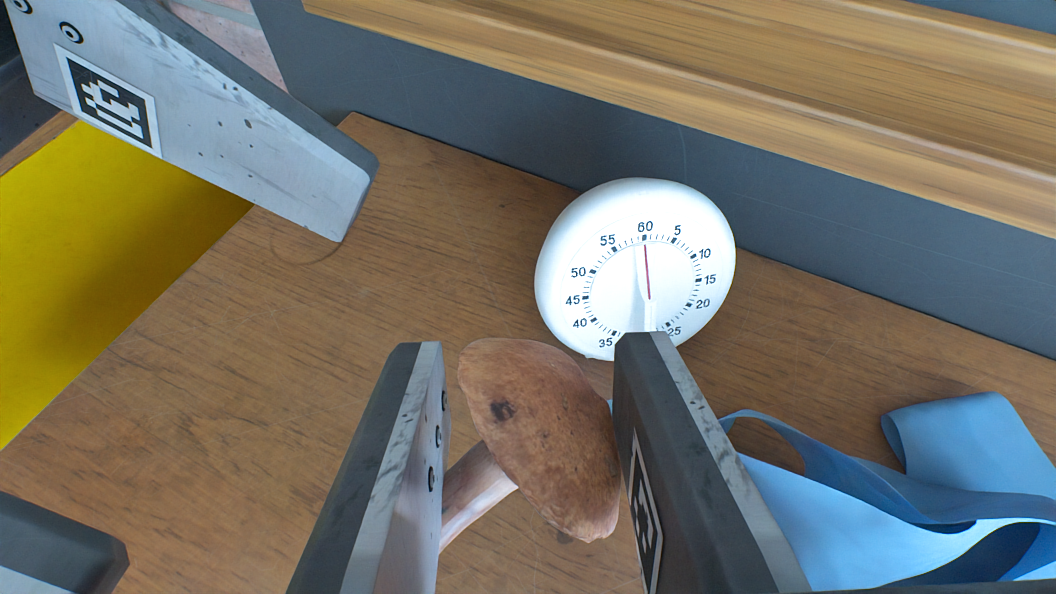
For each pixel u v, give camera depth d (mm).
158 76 90
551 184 397
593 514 84
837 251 332
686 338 302
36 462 292
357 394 310
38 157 416
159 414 306
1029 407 298
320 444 295
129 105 97
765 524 58
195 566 263
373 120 440
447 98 390
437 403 95
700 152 326
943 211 283
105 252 489
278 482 284
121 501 280
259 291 351
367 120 440
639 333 100
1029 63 202
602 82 220
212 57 90
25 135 110
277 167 99
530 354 94
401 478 66
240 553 266
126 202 489
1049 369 310
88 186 455
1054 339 307
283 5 398
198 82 88
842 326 328
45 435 300
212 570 262
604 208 256
